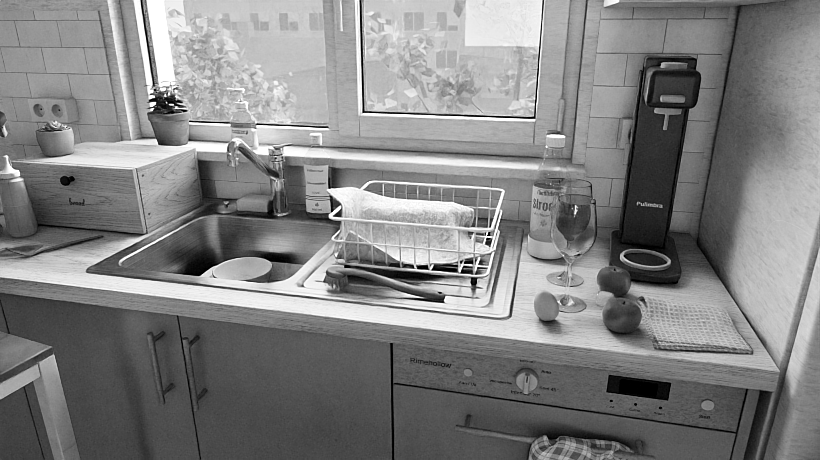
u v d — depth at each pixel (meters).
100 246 1.322
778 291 0.901
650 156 1.201
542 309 0.968
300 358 1.100
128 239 1.366
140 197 1.367
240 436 1.208
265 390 1.148
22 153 1.811
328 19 1.494
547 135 1.199
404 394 1.070
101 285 1.124
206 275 1.444
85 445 1.337
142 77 1.681
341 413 1.122
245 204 1.526
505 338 0.936
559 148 1.185
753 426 0.955
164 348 1.175
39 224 1.468
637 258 1.198
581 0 1.339
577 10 1.348
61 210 1.424
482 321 0.988
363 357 1.064
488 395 1.027
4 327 1.267
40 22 1.637
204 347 1.148
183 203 1.532
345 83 1.519
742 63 1.156
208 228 1.534
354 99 1.528
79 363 1.249
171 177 1.474
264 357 1.120
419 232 1.240
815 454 0.839
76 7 1.605
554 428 1.018
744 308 1.038
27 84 1.719
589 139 1.387
